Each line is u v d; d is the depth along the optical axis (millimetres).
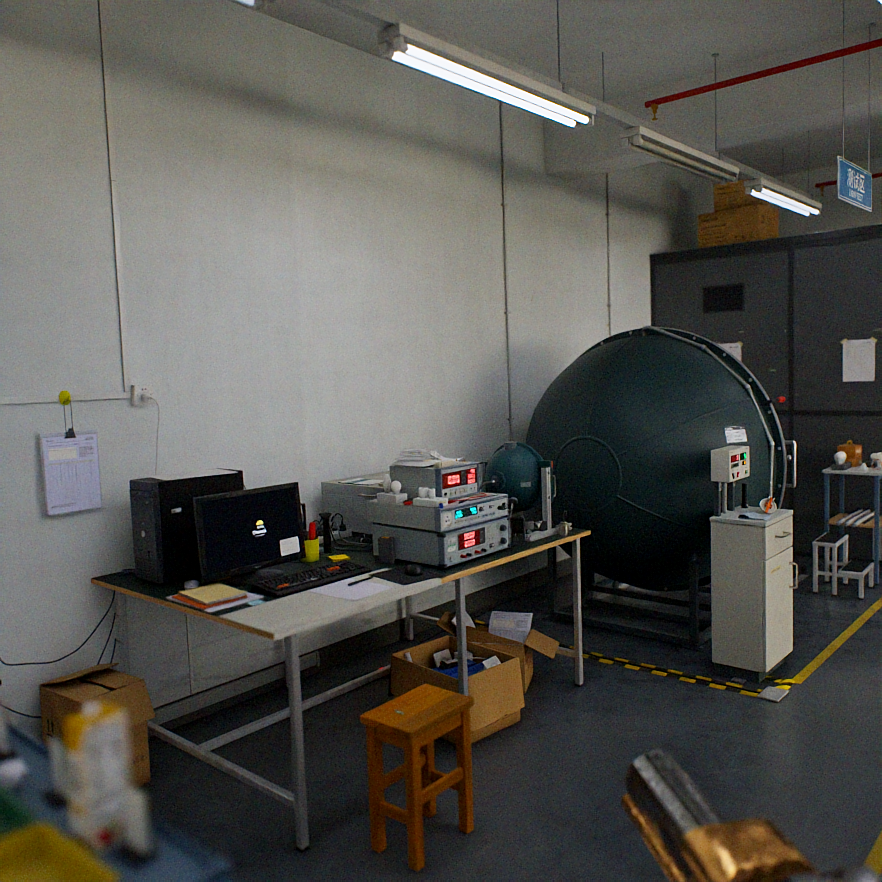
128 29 3333
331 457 4221
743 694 3708
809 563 6034
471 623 4051
